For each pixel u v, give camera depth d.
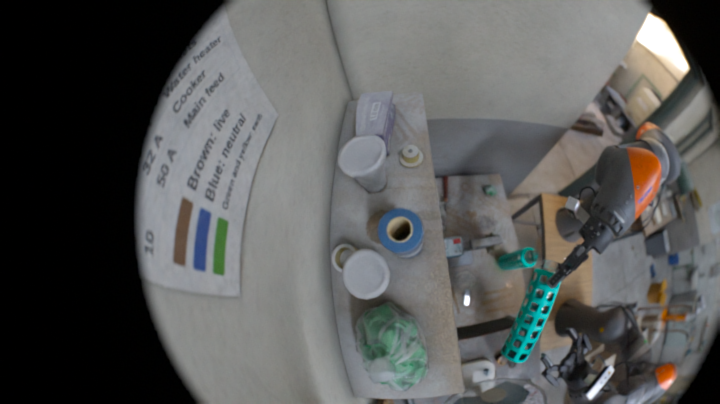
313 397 0.120
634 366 0.217
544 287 0.333
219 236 0.074
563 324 0.757
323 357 0.183
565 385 1.176
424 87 0.451
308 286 0.205
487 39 0.307
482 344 0.631
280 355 0.108
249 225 0.115
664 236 1.329
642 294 1.503
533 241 1.668
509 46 0.321
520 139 0.725
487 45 0.325
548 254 0.937
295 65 0.153
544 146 0.779
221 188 0.077
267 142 0.138
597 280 1.569
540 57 0.340
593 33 0.198
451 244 0.648
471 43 0.321
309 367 0.145
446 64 0.382
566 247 0.955
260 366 0.075
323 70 0.240
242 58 0.055
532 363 0.600
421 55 0.348
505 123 0.627
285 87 0.148
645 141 0.232
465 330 0.816
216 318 0.051
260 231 0.131
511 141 0.738
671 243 1.261
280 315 0.134
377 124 0.294
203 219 0.057
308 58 0.179
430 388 0.227
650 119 0.543
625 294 1.515
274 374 0.086
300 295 0.182
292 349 0.131
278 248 0.158
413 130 0.372
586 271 0.915
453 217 0.847
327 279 0.264
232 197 0.091
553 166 1.967
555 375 1.234
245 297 0.093
